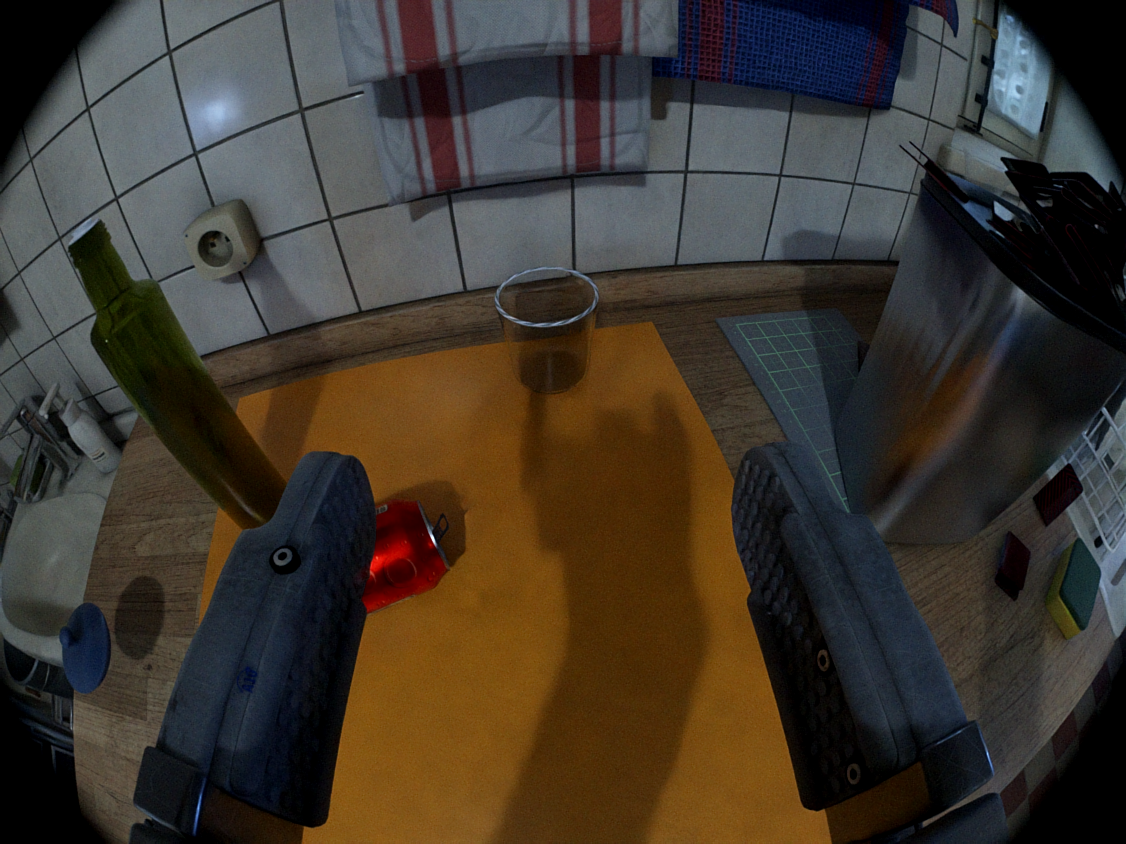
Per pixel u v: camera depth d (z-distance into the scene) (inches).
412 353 19.11
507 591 12.66
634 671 11.09
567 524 13.96
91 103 7.02
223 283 15.14
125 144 9.16
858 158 15.75
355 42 7.93
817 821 7.67
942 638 10.33
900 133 14.61
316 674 2.56
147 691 9.55
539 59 10.90
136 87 7.78
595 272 19.08
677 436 15.88
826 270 20.22
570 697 10.72
